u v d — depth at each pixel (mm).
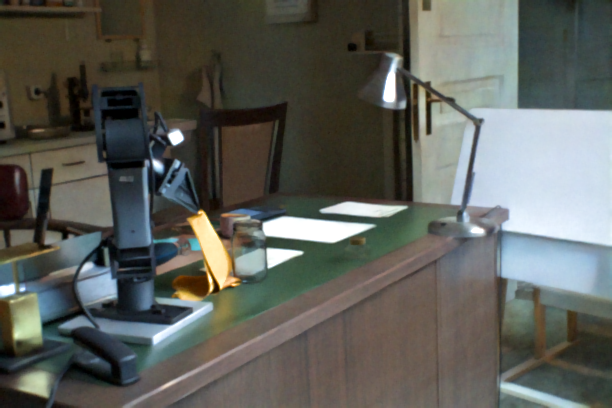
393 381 1842
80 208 3806
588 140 2392
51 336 1401
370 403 1758
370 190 4292
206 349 1308
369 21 4121
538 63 5522
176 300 1525
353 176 4335
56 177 3680
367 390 1744
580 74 5383
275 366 1451
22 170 2686
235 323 1425
